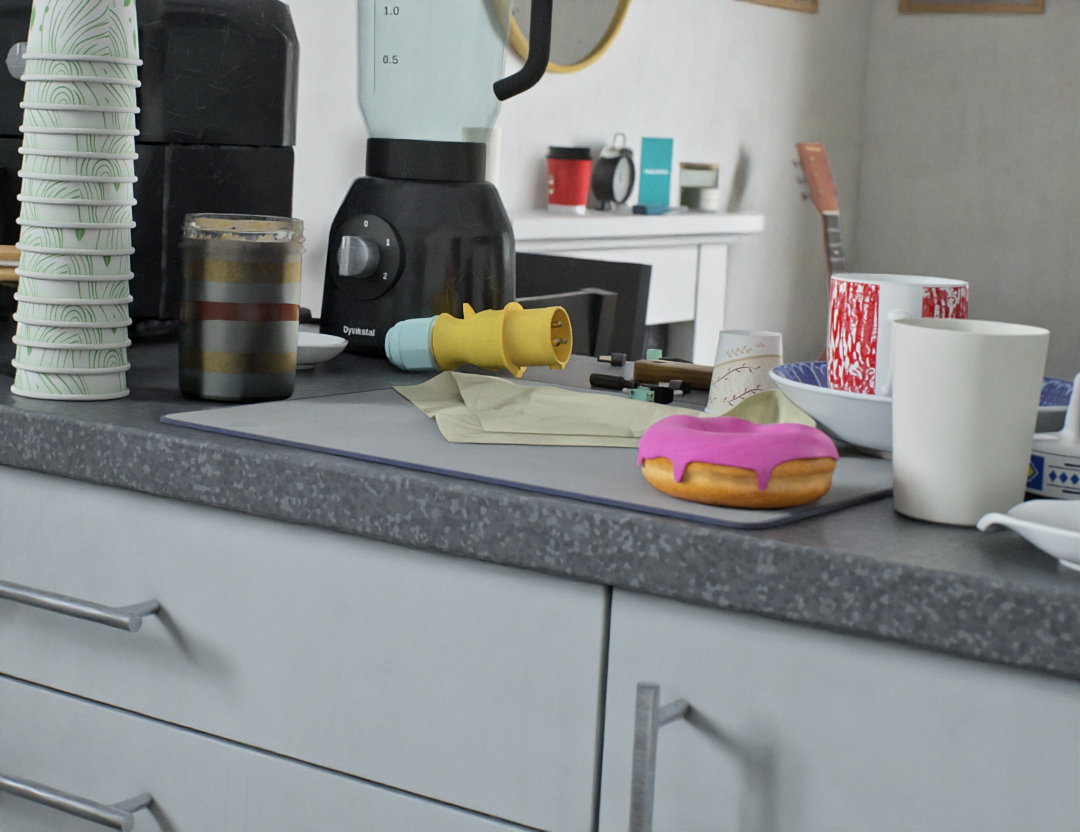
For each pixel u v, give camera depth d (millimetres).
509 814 1074
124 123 1313
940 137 4890
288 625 1161
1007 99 4787
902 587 915
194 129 1646
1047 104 4731
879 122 4982
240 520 1180
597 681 1038
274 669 1169
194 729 1219
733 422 1072
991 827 915
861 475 1139
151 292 1621
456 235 1609
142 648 1232
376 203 1624
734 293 4498
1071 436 1083
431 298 1606
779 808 978
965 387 1001
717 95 4345
